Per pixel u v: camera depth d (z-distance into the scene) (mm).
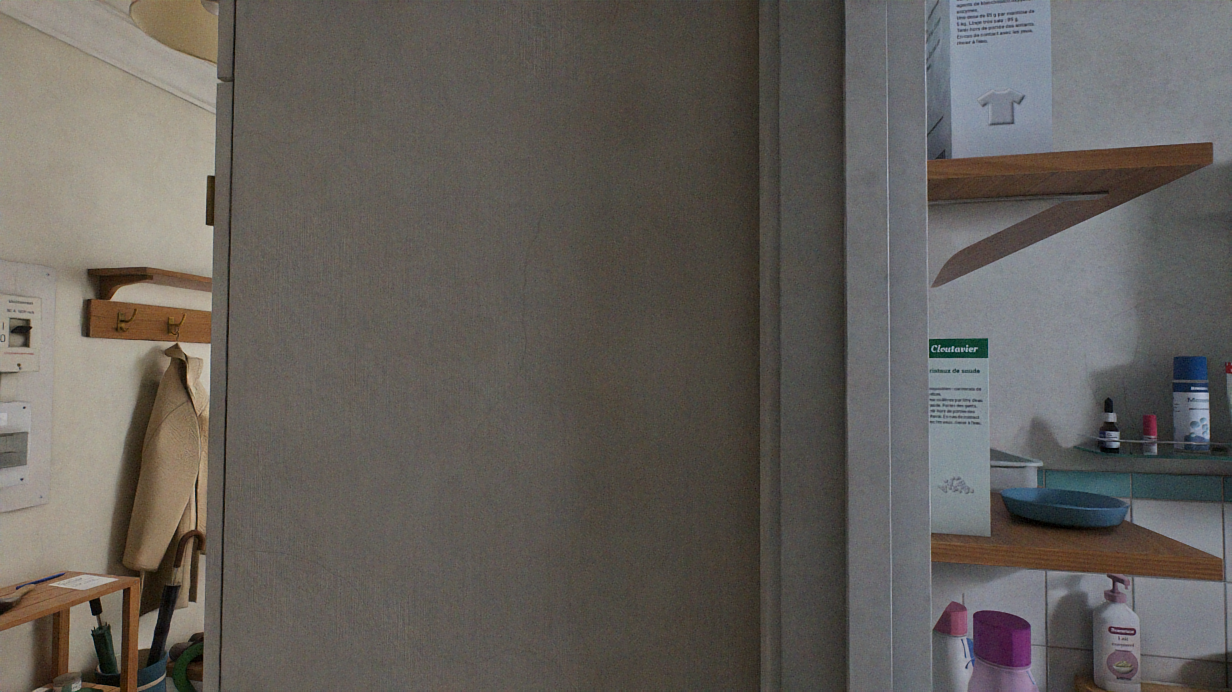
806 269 451
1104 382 1233
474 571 550
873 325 429
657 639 512
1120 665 1153
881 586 423
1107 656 1161
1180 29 1223
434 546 559
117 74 2171
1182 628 1187
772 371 460
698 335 512
